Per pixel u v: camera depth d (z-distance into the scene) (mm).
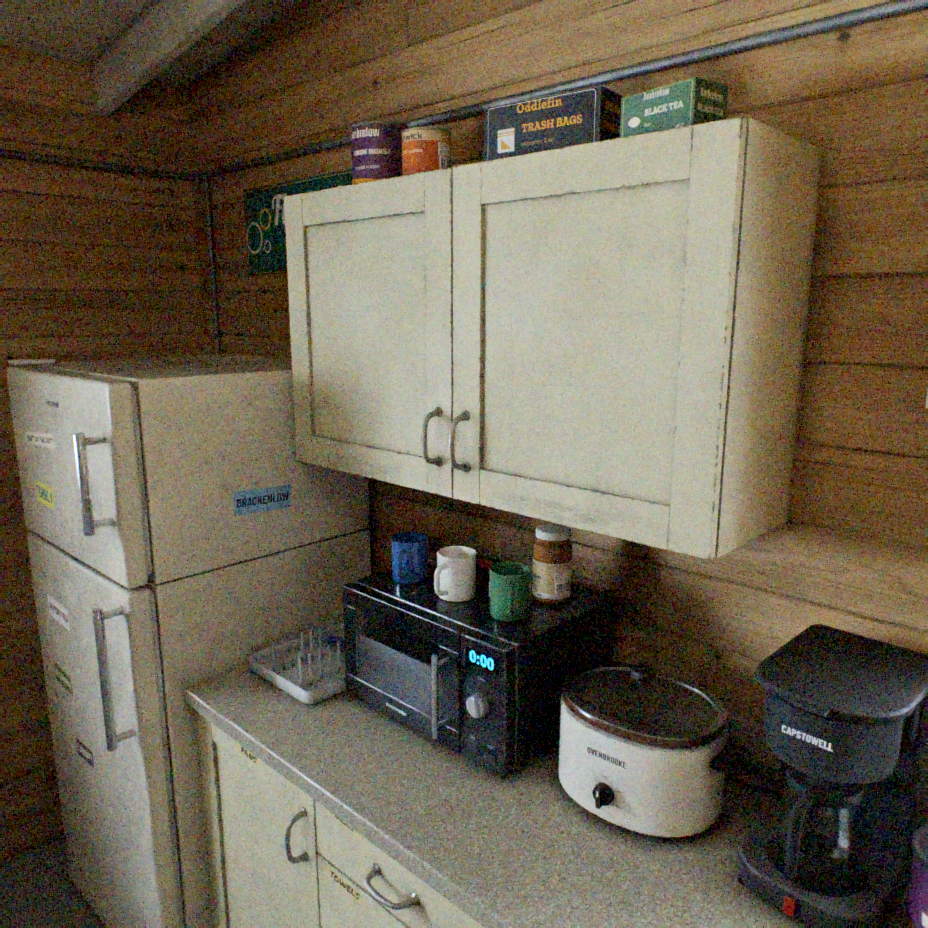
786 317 1191
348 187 1553
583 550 1649
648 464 1173
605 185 1143
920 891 1016
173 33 1917
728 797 1344
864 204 1172
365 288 1576
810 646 1165
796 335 1232
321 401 1743
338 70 1972
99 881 2100
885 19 1116
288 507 1903
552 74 1523
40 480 1929
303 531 1949
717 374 1065
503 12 1586
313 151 2063
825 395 1254
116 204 2386
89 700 1923
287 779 1451
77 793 2120
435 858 1194
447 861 1188
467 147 1705
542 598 1522
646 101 1144
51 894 2305
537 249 1257
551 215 1228
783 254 1147
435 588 1496
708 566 1448
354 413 1665
